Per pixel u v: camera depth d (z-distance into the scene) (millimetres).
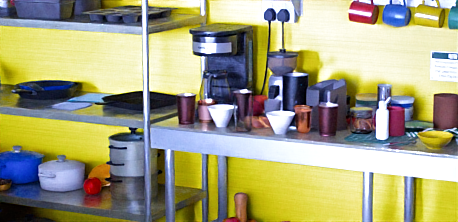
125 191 5380
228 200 5547
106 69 5735
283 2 5235
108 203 5346
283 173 5400
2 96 5662
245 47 5207
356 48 5153
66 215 5970
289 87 4907
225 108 5014
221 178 5455
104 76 5746
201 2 5415
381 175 5191
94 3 5485
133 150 5344
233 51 5119
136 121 5113
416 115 5079
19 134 6023
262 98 5221
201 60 5461
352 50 5163
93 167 5854
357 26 5136
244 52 5210
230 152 4867
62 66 5845
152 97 5567
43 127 5951
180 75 5559
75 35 5784
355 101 5192
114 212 5234
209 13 5443
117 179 5389
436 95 4915
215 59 5277
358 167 4627
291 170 5380
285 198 5414
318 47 5231
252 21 5353
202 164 5542
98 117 5196
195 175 5605
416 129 4856
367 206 4682
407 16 4982
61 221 5990
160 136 5003
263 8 5282
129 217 5203
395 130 4747
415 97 5069
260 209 5480
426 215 5127
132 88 5686
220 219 5488
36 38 5888
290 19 5232
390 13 4966
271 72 5350
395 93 5106
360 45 5143
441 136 4620
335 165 4669
